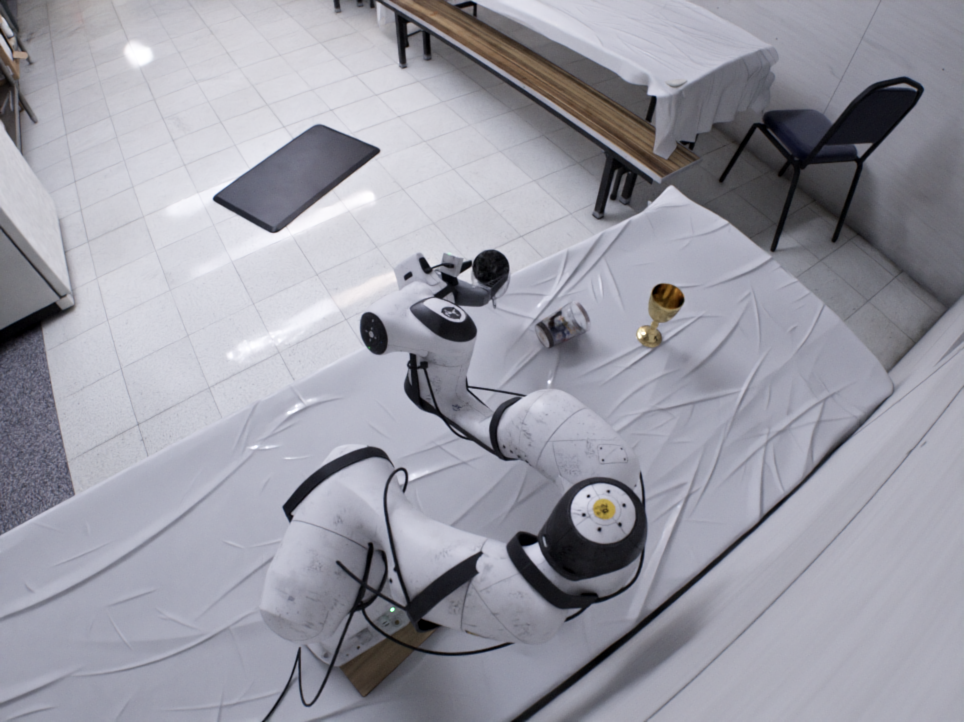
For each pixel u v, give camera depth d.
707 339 1.265
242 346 2.107
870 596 0.268
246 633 0.885
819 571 0.397
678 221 1.488
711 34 2.217
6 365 2.023
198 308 2.209
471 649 0.888
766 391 1.188
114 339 2.111
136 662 0.843
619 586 0.593
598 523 0.527
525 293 1.318
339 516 0.611
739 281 1.374
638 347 1.245
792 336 1.279
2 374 1.998
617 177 2.535
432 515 1.017
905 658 0.182
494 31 2.754
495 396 1.164
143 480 1.023
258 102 3.099
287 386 1.147
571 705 0.672
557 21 2.189
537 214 2.573
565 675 0.855
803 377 1.205
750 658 0.335
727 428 1.133
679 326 1.284
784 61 2.492
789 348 1.257
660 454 1.097
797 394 1.180
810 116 2.358
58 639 0.850
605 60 2.086
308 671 0.857
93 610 0.885
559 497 1.043
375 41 3.551
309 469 1.060
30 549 0.931
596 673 0.793
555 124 3.009
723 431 1.129
